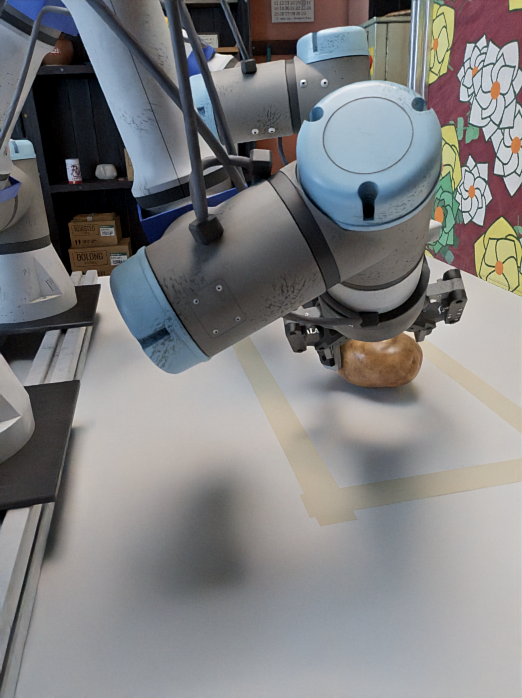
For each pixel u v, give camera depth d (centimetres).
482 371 61.1
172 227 28.9
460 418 51.9
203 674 28.8
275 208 25.0
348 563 35.6
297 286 25.9
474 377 59.8
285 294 26.0
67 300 72.4
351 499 41.5
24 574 32.2
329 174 23.3
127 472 46.0
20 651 29.8
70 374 56.2
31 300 68.9
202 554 36.8
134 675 28.9
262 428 51.7
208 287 25.0
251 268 25.0
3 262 67.4
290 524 39.2
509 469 44.1
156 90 31.7
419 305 36.7
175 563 36.2
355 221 24.3
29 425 42.6
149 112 32.1
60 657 30.1
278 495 42.3
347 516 39.7
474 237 95.8
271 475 44.8
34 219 68.3
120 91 31.8
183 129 33.0
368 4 312.5
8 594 29.1
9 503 35.4
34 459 39.8
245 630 31.2
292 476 44.5
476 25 88.5
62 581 35.1
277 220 24.9
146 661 29.6
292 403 56.0
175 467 46.4
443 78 99.5
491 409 53.2
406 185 22.7
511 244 86.2
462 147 96.2
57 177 347.5
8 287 67.6
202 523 39.7
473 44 89.8
